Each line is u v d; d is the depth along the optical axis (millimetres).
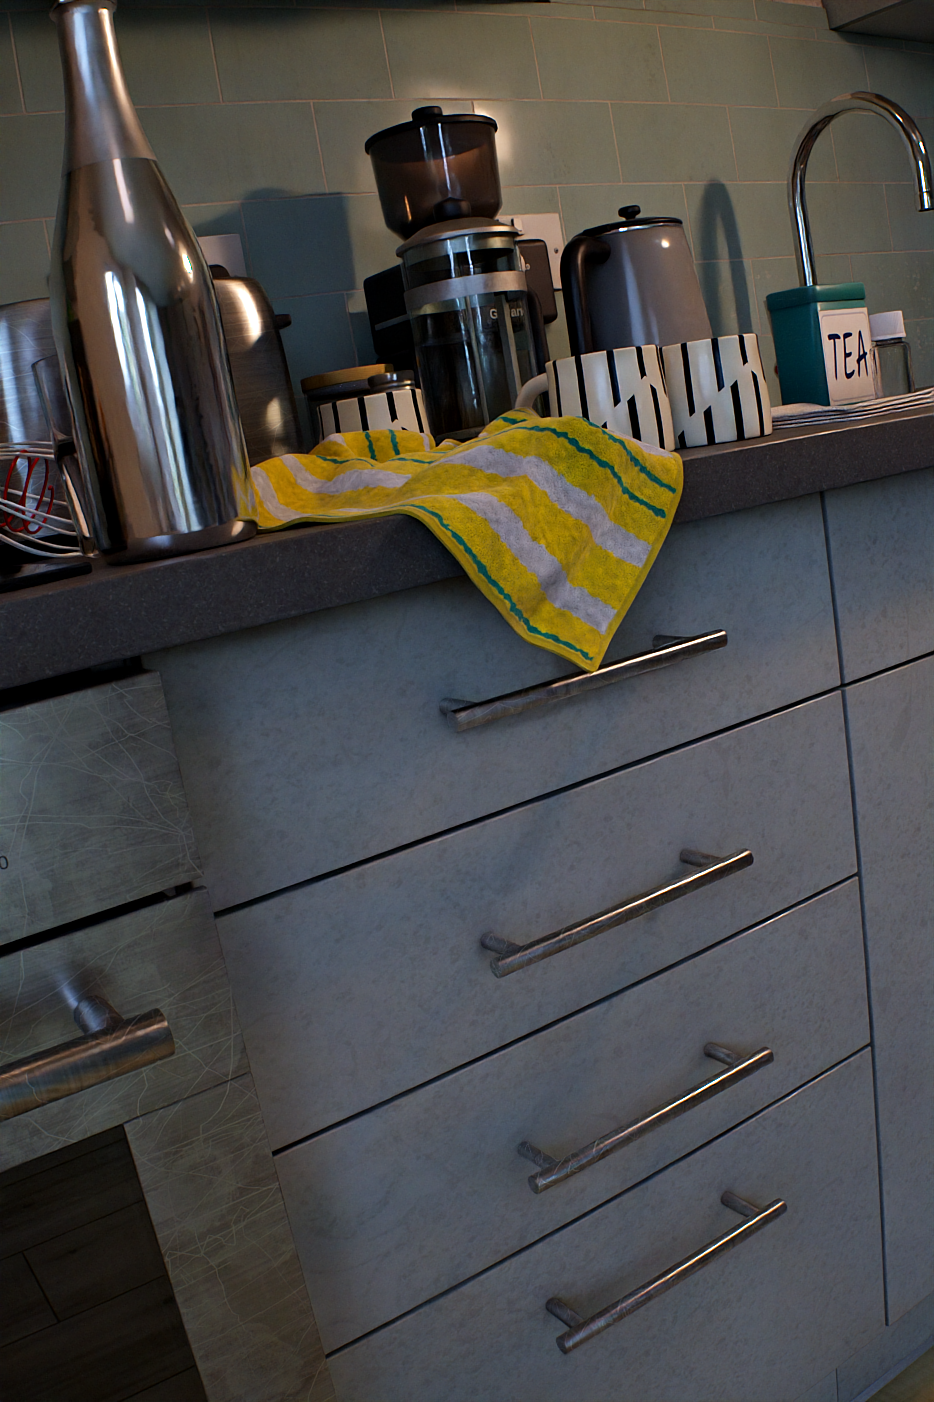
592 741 769
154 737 575
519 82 1353
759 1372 928
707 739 823
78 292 591
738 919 855
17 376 877
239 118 1184
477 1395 775
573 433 685
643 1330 851
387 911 702
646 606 781
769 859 865
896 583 911
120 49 1112
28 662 542
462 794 721
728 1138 874
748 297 1571
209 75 1162
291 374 1246
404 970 712
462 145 1199
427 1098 729
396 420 878
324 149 1237
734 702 831
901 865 948
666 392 827
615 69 1423
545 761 751
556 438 684
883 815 929
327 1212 700
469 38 1313
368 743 684
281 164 1214
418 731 701
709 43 1498
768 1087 891
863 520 885
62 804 554
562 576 682
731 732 833
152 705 573
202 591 582
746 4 1526
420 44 1281
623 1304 780
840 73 1630
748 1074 814
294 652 655
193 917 594
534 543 668
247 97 1186
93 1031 525
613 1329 835
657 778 801
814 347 1117
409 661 693
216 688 633
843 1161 951
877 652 907
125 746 568
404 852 704
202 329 611
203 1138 608
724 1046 861
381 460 853
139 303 590
